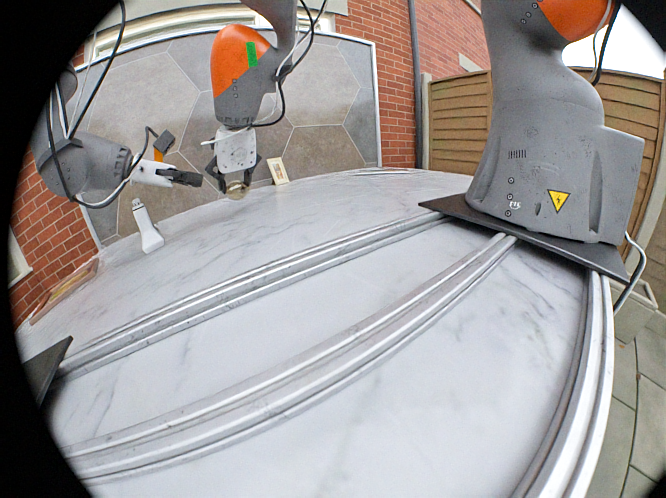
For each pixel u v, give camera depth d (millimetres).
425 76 1430
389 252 211
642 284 582
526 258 183
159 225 580
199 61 461
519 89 146
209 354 103
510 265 174
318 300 151
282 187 810
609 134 106
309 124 968
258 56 205
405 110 1601
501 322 116
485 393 78
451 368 94
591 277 114
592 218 156
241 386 69
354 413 78
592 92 92
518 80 143
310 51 739
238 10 526
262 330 124
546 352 89
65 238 381
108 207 460
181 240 330
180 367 90
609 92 431
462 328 117
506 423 63
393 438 67
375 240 216
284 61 240
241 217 414
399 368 98
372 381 93
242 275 151
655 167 375
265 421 66
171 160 615
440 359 100
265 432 67
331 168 1177
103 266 270
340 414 78
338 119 1050
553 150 145
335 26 886
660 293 493
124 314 127
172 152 602
